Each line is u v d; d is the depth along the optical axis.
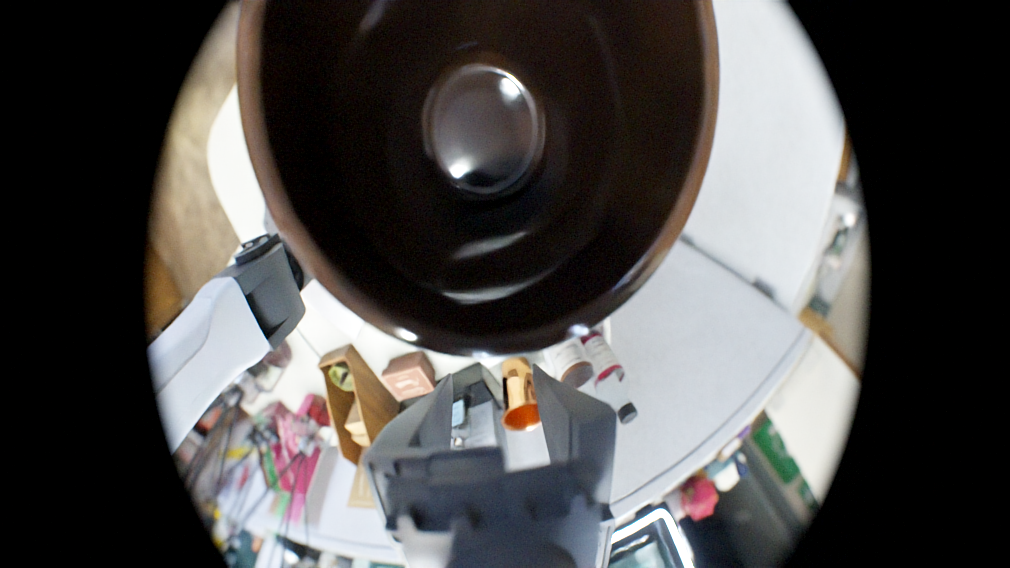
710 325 0.363
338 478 0.416
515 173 0.236
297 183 0.053
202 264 0.694
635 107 0.091
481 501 0.054
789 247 0.233
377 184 0.107
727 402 0.247
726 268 0.444
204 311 0.062
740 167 0.305
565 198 0.153
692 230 0.546
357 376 0.305
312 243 0.057
